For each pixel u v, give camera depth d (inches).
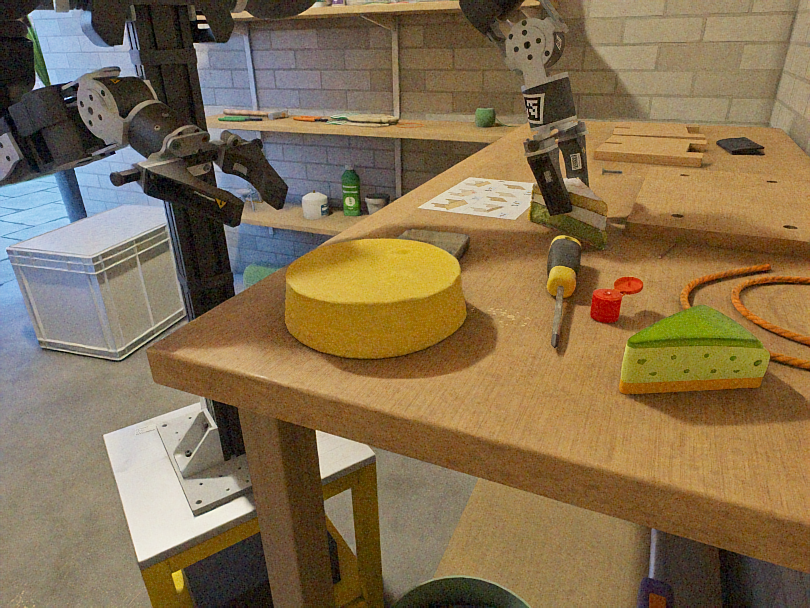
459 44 77.26
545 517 45.96
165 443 36.55
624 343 17.73
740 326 15.37
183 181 19.41
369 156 89.92
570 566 41.69
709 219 26.82
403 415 14.65
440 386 15.78
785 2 61.31
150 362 18.27
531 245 26.11
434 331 17.70
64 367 81.61
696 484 12.17
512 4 25.91
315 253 20.52
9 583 49.04
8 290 107.69
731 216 27.17
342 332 17.05
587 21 69.82
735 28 64.02
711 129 55.22
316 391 15.71
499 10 25.85
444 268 18.94
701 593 39.47
